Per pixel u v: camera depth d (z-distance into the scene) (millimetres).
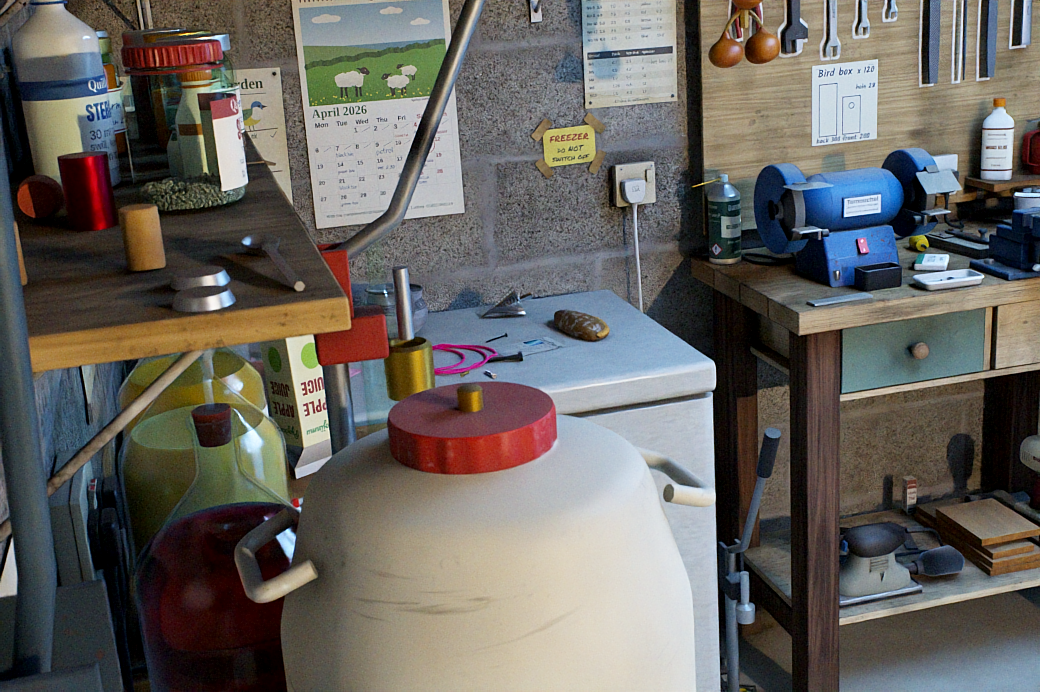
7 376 592
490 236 2674
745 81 2668
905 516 3015
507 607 809
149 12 2383
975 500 3033
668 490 928
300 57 2477
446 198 2623
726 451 2844
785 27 2660
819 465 2474
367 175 2571
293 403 1733
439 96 1091
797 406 2468
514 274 2711
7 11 1195
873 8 2700
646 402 2201
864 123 2763
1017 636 2900
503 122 2618
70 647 687
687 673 906
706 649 2337
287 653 898
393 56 2522
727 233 2666
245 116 2481
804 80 2702
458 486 853
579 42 2615
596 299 2611
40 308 720
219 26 2428
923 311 2385
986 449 3145
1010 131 2764
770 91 2689
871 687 2742
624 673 838
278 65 2473
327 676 849
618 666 835
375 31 2500
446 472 862
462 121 2596
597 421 2159
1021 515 2876
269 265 785
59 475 772
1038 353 2536
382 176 2579
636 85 2668
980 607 3030
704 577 2295
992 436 3139
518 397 923
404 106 2554
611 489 862
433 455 864
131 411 772
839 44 2700
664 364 2183
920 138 2809
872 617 2614
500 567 808
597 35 2618
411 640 815
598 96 2653
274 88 2478
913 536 2915
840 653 2877
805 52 2686
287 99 2494
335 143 2538
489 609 808
